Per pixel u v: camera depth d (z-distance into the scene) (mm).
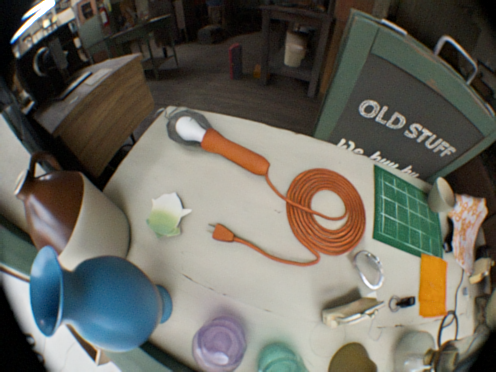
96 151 417
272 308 241
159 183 365
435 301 196
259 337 212
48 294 51
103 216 211
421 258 264
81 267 96
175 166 394
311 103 1579
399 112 277
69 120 279
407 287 237
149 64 1801
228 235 292
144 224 307
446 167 300
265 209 343
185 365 172
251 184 374
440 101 194
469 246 246
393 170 416
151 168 388
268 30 1262
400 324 195
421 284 231
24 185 76
